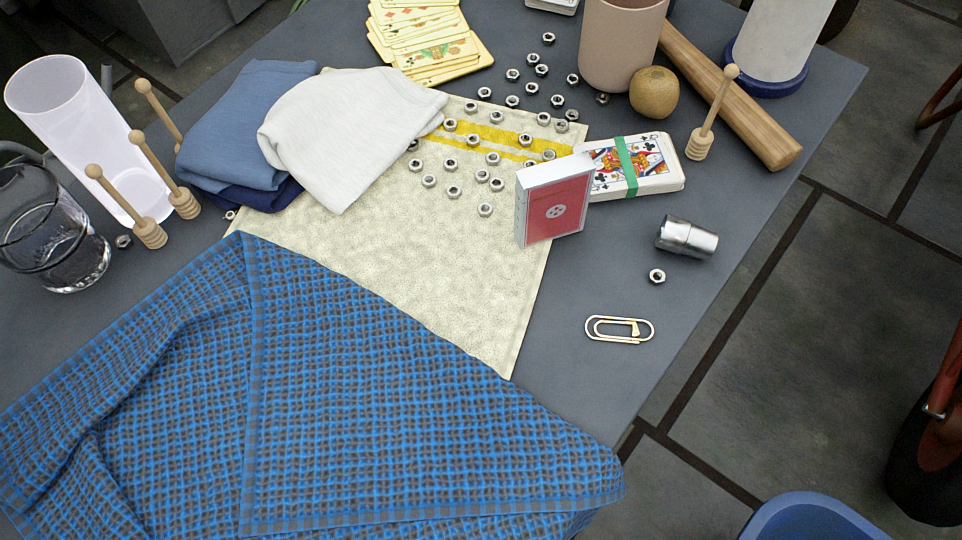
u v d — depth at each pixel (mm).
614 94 652
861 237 1438
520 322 532
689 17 702
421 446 482
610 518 1175
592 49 607
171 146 637
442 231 576
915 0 1792
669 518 1172
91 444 480
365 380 507
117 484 469
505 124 632
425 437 485
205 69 1743
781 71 621
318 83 615
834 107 636
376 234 576
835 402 1264
